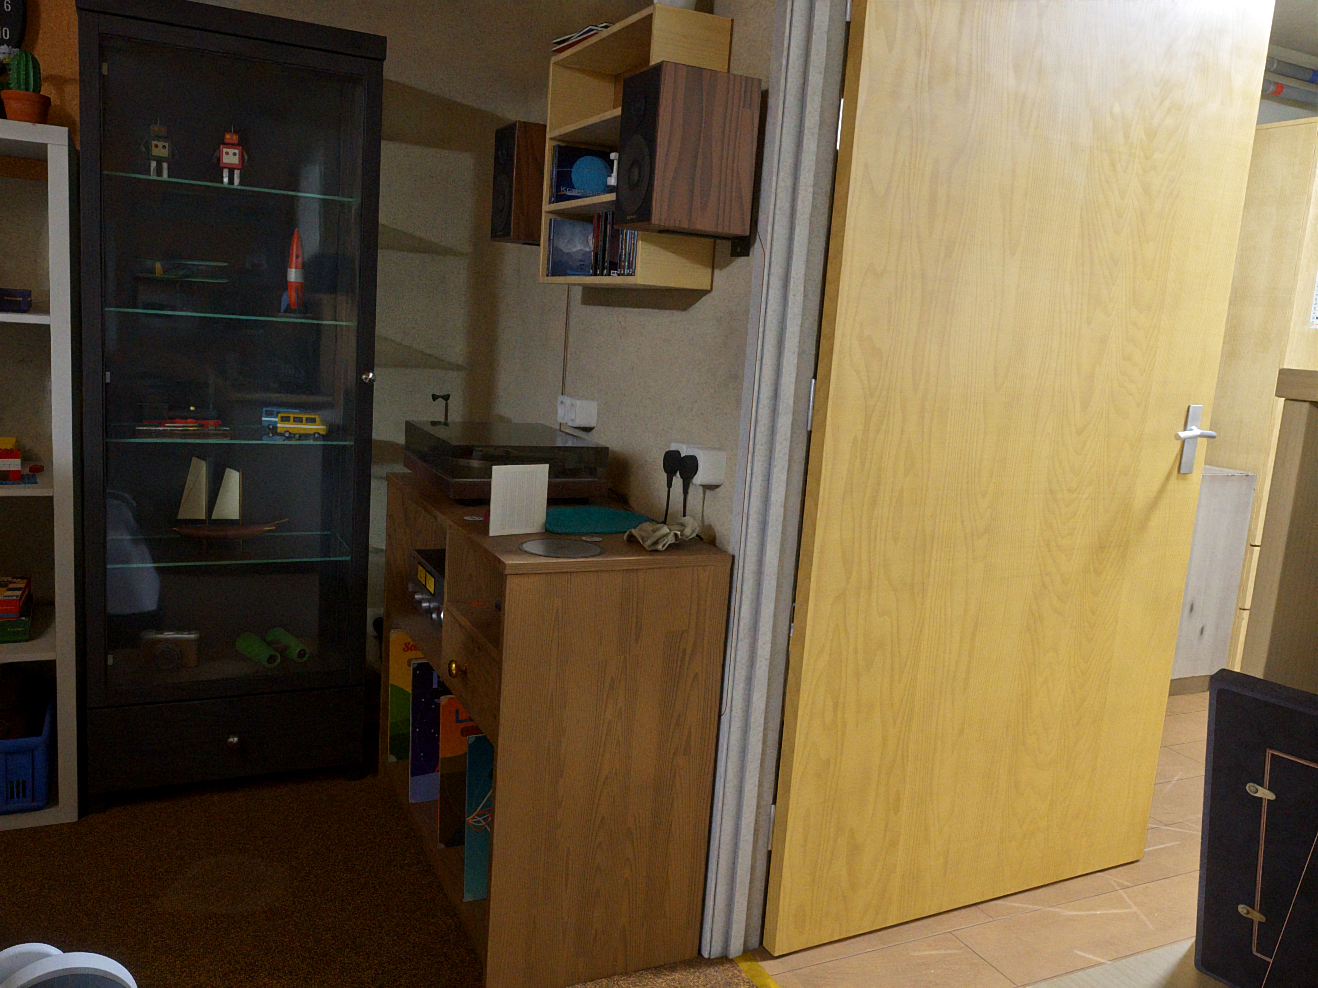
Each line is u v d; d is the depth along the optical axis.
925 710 2.088
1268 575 0.732
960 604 2.083
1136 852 2.494
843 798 2.025
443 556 2.446
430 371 2.909
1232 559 3.696
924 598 2.035
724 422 1.946
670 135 1.708
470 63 2.814
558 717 1.789
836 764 2.002
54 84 2.409
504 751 1.756
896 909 2.146
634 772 1.875
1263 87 4.032
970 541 2.066
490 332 2.963
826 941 2.069
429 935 2.013
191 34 2.181
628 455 2.323
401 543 2.515
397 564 2.519
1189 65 2.124
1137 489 2.272
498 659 1.764
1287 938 0.642
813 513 1.887
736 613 1.899
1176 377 2.269
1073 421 2.143
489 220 2.908
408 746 2.557
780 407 1.845
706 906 1.998
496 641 1.823
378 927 2.026
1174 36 2.090
